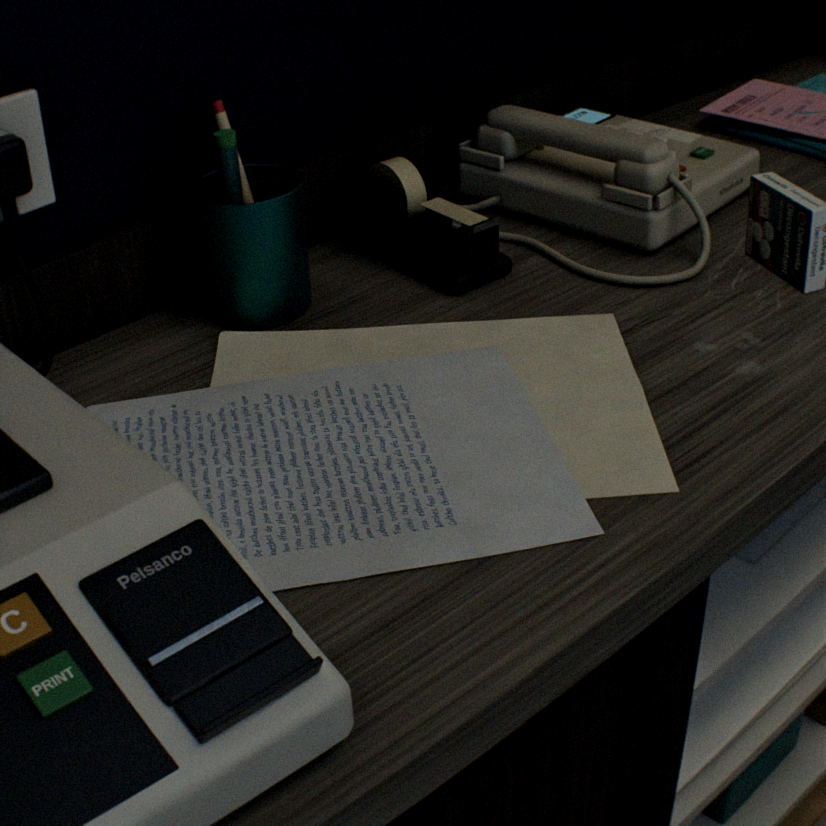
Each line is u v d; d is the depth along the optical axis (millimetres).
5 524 527
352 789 501
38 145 792
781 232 873
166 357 840
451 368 802
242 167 873
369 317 873
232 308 858
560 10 1111
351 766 512
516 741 617
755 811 1125
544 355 810
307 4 914
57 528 523
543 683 570
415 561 632
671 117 1222
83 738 458
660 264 923
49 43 781
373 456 718
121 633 489
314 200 967
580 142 950
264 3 887
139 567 512
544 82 1113
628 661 673
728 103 1190
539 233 984
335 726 504
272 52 909
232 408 772
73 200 839
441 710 539
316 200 969
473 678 556
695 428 725
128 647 486
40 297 800
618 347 814
